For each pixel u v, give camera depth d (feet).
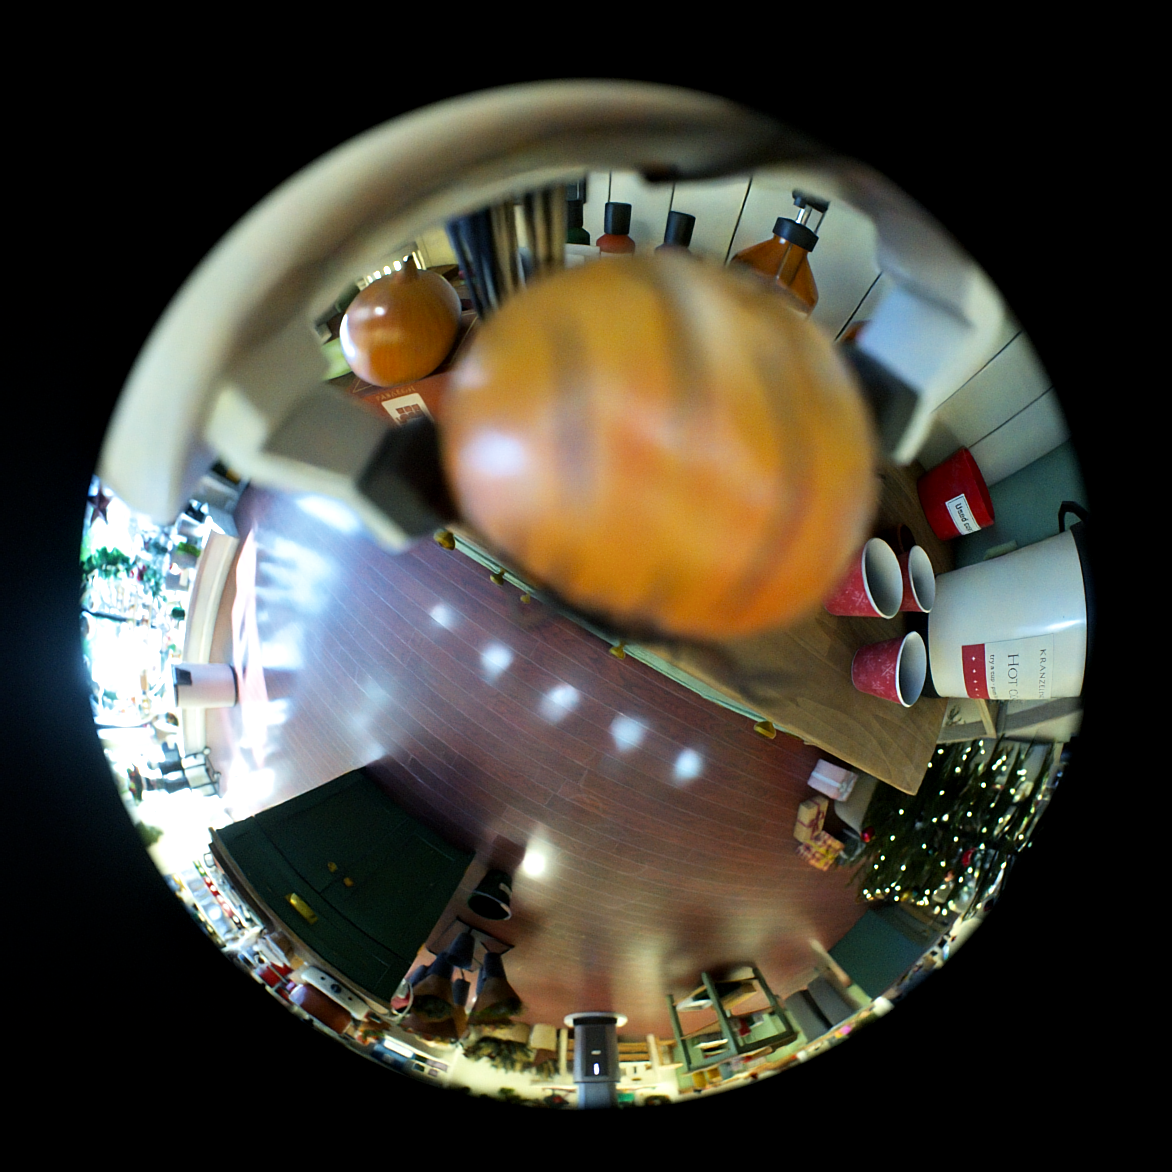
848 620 0.615
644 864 2.870
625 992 2.077
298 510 3.718
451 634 3.388
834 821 2.847
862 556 0.457
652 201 0.425
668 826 2.984
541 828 2.978
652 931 2.567
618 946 2.490
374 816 2.315
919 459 0.736
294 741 3.003
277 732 2.998
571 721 3.235
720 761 3.138
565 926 2.607
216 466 2.846
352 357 0.286
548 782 3.099
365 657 3.312
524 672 3.325
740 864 2.810
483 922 2.563
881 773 0.527
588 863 2.879
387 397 0.476
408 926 1.160
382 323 0.252
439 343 0.356
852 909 2.154
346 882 1.146
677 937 2.508
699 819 2.993
